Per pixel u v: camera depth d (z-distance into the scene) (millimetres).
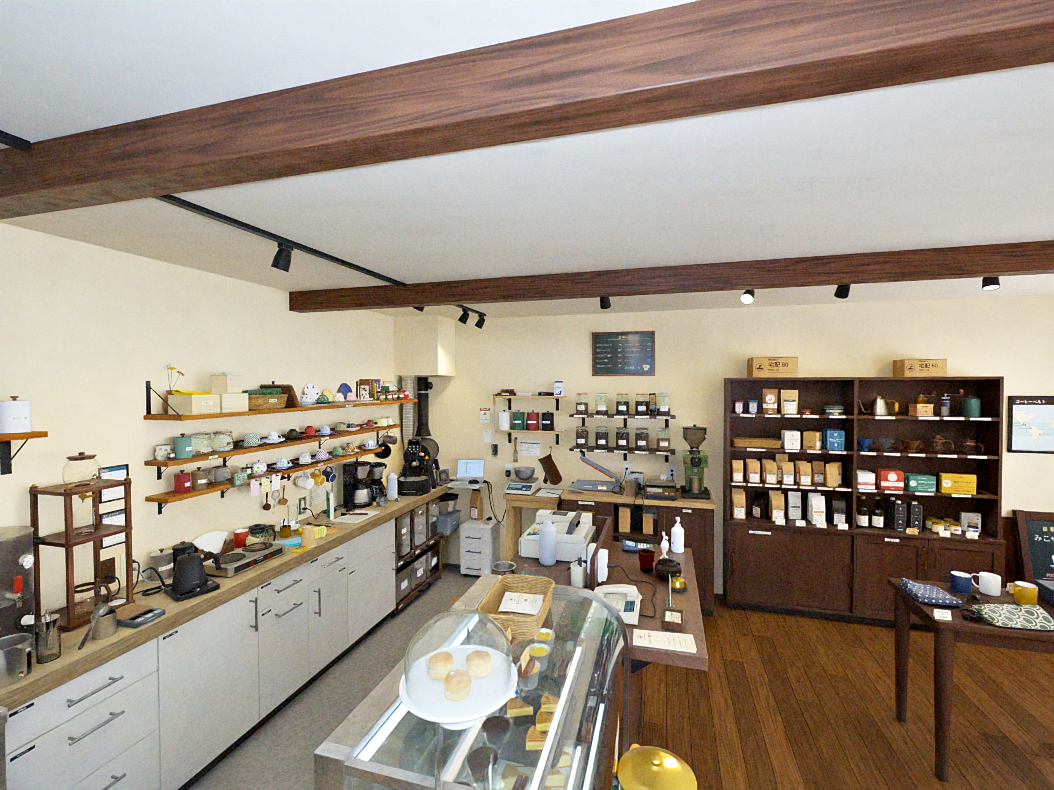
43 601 1950
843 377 3541
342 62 916
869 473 3545
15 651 1513
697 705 2652
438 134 936
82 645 1709
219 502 2718
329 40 857
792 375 3645
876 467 3700
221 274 2699
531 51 845
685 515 3631
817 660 3077
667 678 2894
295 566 2617
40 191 1211
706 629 3466
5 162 1243
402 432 4605
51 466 1974
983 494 3343
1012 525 3476
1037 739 2394
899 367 3534
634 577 2227
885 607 3463
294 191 1532
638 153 1283
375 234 1978
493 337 4568
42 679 1555
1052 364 3394
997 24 660
